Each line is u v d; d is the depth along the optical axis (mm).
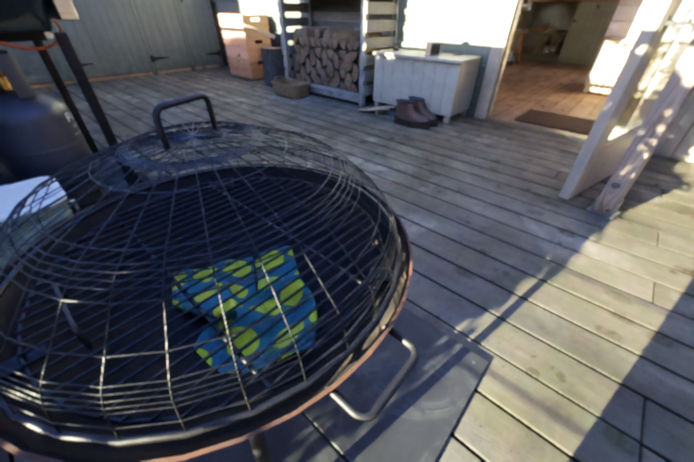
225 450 603
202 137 376
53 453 255
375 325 351
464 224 1262
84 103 2784
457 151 1922
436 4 2359
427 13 2431
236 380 442
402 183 1556
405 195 1456
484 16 2186
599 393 708
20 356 334
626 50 3296
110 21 3476
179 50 4092
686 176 1656
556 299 938
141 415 352
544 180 1601
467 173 1659
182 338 516
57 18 967
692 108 1714
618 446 621
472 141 2069
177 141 364
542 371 749
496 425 650
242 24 3208
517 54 5678
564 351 794
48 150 1057
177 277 602
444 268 1046
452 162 1778
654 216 1327
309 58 3091
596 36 4863
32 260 455
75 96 2997
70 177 1133
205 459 591
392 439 621
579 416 666
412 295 945
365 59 2528
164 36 3908
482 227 1246
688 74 996
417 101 2326
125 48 3669
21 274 434
